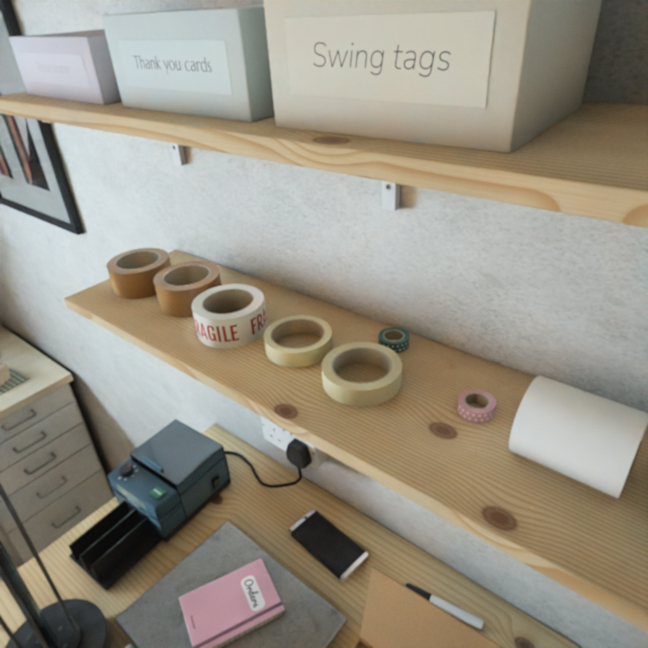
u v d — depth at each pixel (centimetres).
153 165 97.2
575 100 43.8
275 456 118.2
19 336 210.0
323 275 81.4
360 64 38.3
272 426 104.6
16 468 177.0
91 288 92.0
